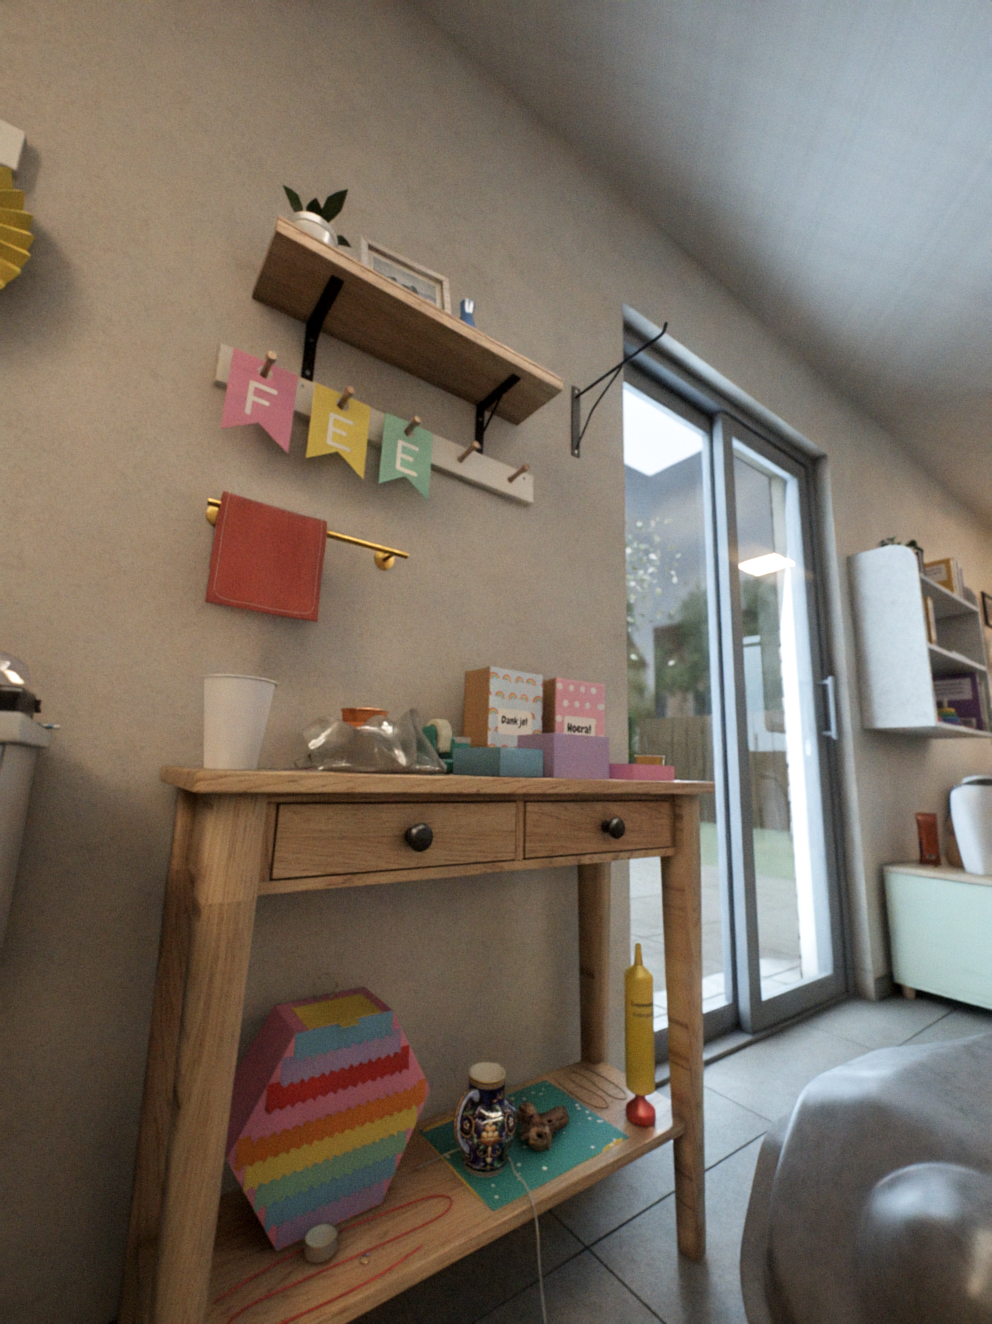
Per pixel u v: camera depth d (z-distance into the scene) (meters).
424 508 1.145
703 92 1.476
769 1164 0.841
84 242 0.847
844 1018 1.842
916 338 2.268
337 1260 0.652
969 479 3.300
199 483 0.898
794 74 1.432
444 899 1.055
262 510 0.890
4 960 0.691
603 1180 1.073
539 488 1.348
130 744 0.797
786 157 1.624
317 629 0.980
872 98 1.477
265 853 0.611
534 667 1.263
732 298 2.070
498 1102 0.818
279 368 0.955
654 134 1.576
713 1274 0.877
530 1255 0.901
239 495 0.932
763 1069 1.502
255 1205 0.654
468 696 1.086
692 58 1.407
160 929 0.789
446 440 1.179
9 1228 0.664
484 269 1.336
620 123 1.552
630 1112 0.929
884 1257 0.624
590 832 0.894
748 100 1.490
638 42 1.379
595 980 1.134
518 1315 0.801
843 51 1.384
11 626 0.738
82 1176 0.707
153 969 0.778
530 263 1.436
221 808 0.577
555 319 1.465
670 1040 0.979
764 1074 1.477
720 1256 0.911
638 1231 0.955
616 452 1.542
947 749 2.789
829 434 2.437
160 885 0.796
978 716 2.428
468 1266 0.878
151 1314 0.519
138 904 0.778
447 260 1.271
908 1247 0.606
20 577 0.750
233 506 0.864
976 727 2.428
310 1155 0.694
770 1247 0.724
